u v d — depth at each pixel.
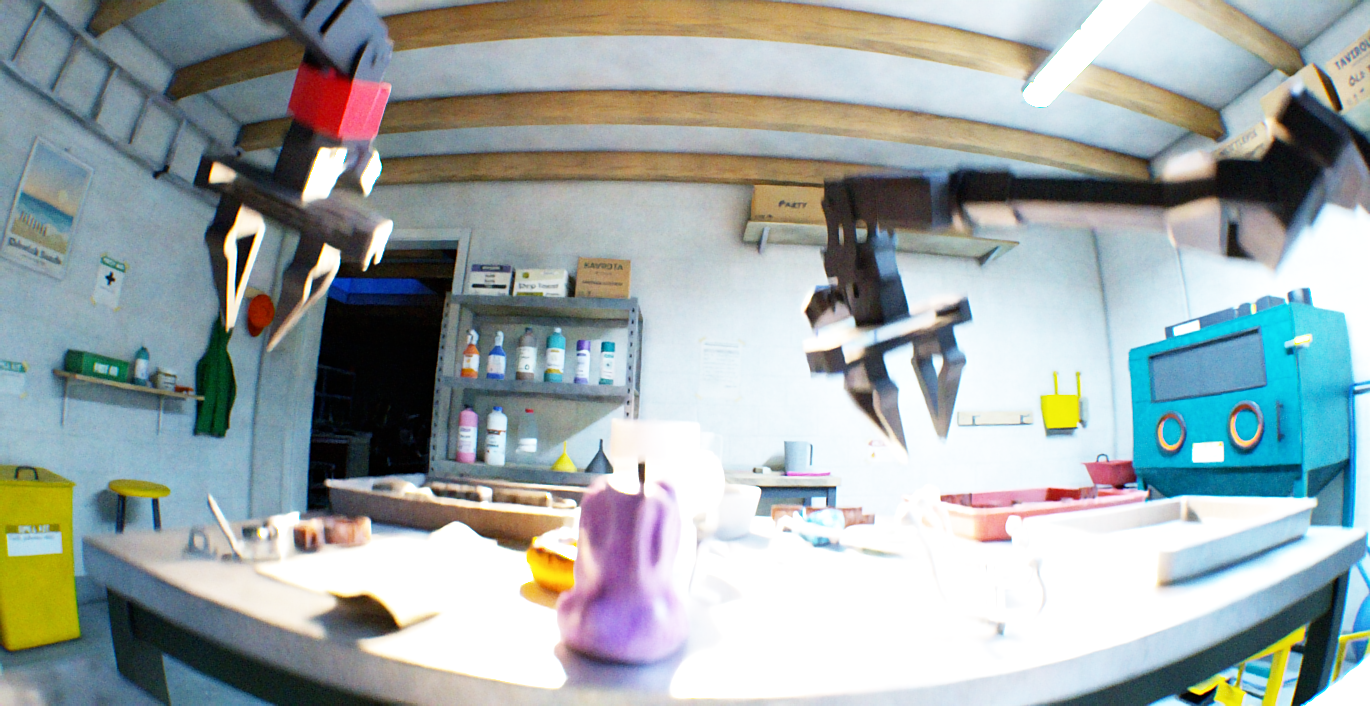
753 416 2.651
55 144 1.095
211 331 2.234
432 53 1.976
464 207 2.854
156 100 1.612
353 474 5.172
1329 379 1.045
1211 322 1.554
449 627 0.314
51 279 1.178
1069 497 0.849
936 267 2.822
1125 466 2.168
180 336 2.000
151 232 1.753
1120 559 0.391
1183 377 1.941
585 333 2.721
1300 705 0.252
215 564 0.315
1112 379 2.702
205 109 1.980
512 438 2.610
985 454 2.620
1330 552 0.257
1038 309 2.786
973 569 0.504
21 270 1.012
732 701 0.252
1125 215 0.237
